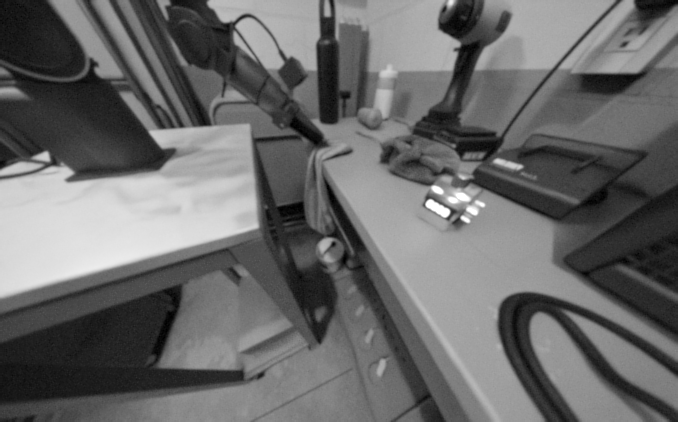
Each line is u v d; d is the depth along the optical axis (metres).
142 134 0.202
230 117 0.688
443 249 0.154
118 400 0.239
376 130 0.495
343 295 0.870
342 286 0.931
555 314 0.106
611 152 0.201
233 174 0.203
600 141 0.265
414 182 0.252
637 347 0.098
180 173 0.202
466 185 0.148
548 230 0.177
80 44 0.140
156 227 0.131
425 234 0.168
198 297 0.936
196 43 0.207
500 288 0.126
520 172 0.207
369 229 0.173
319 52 0.417
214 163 0.226
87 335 0.500
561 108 0.294
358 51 0.714
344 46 0.687
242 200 0.162
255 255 0.157
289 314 0.306
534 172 0.200
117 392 0.225
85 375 0.200
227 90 0.751
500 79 0.363
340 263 1.042
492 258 0.147
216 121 0.673
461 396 0.094
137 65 0.516
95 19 0.433
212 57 0.218
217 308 0.895
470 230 0.174
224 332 0.813
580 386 0.086
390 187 0.239
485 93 0.394
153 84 0.550
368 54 0.784
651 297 0.103
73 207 0.148
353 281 0.955
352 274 0.968
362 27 0.731
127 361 0.592
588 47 0.256
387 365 0.678
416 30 0.525
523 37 0.318
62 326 0.453
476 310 0.114
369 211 0.195
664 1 0.176
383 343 0.735
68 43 0.136
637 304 0.108
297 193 0.981
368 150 0.358
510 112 0.359
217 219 0.140
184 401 0.638
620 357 0.095
